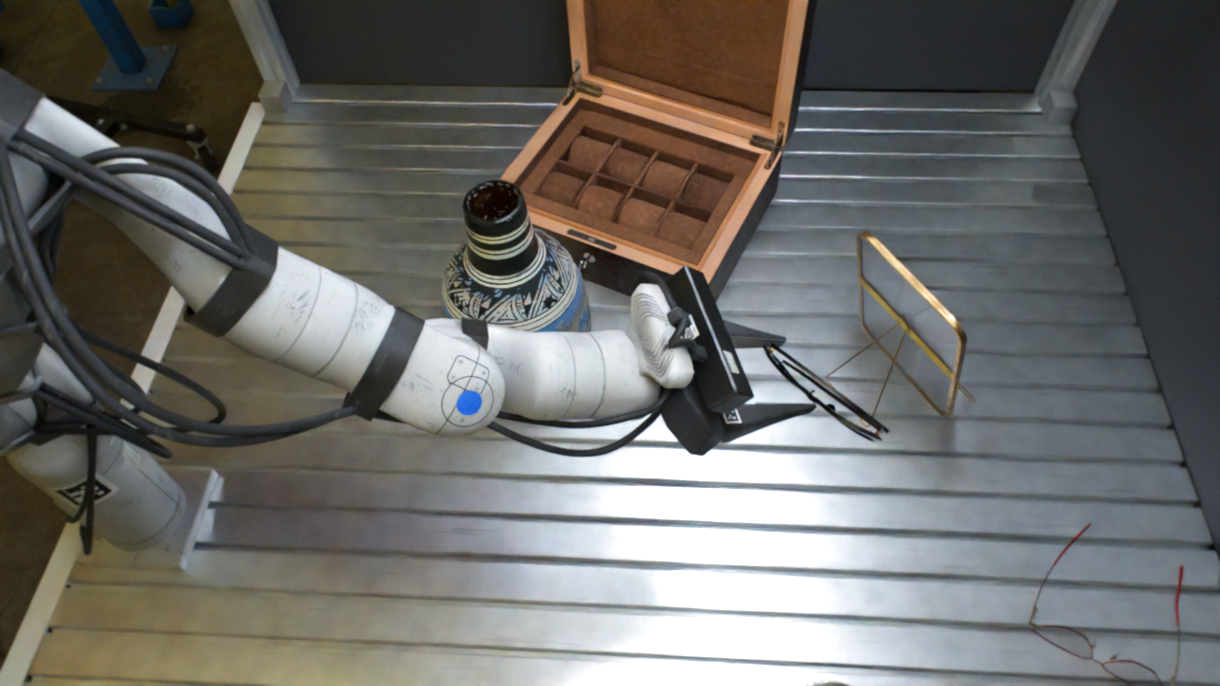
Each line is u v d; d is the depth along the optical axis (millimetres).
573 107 1322
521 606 992
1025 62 1393
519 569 1004
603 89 1335
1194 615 953
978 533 1014
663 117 1309
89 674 953
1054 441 1076
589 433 1101
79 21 2831
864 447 1079
